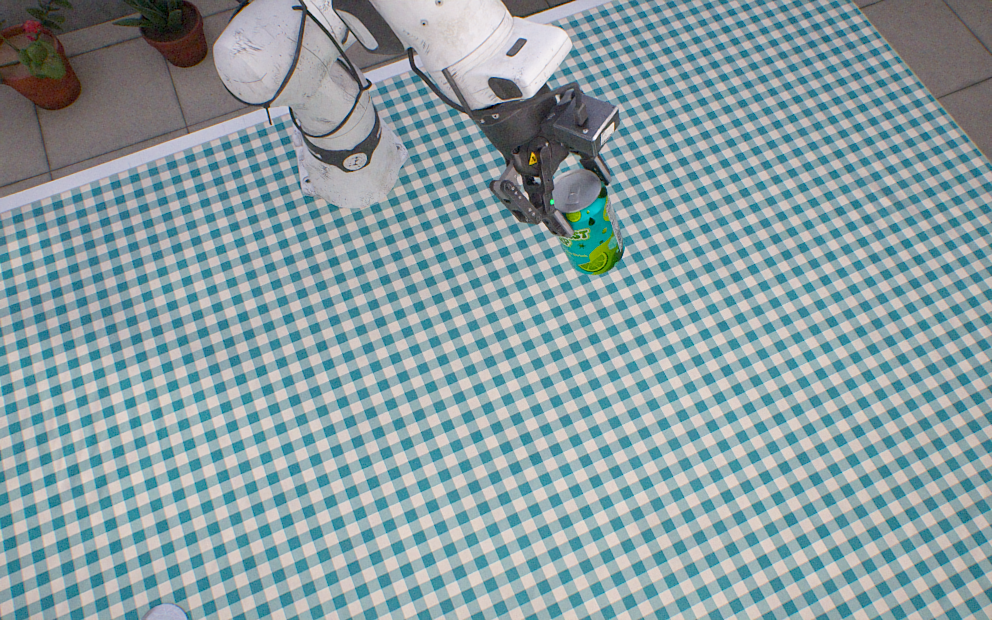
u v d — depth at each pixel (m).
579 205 0.711
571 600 0.915
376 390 1.021
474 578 0.925
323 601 0.912
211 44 2.167
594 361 1.042
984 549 0.945
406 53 2.159
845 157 1.184
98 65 2.131
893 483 0.977
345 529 0.947
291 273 1.092
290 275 1.091
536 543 0.942
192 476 0.972
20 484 0.965
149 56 2.147
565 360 1.042
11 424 0.997
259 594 0.914
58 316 1.061
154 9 1.968
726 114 1.216
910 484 0.977
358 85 0.928
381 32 0.600
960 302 1.084
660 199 1.149
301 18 0.789
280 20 0.790
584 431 1.001
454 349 1.047
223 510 0.955
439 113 1.211
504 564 0.932
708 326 1.064
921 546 0.945
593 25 1.291
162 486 0.966
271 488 0.966
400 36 0.602
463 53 0.572
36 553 0.931
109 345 1.044
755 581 0.926
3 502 0.956
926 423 1.010
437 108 1.215
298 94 0.847
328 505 0.959
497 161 1.174
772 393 1.025
